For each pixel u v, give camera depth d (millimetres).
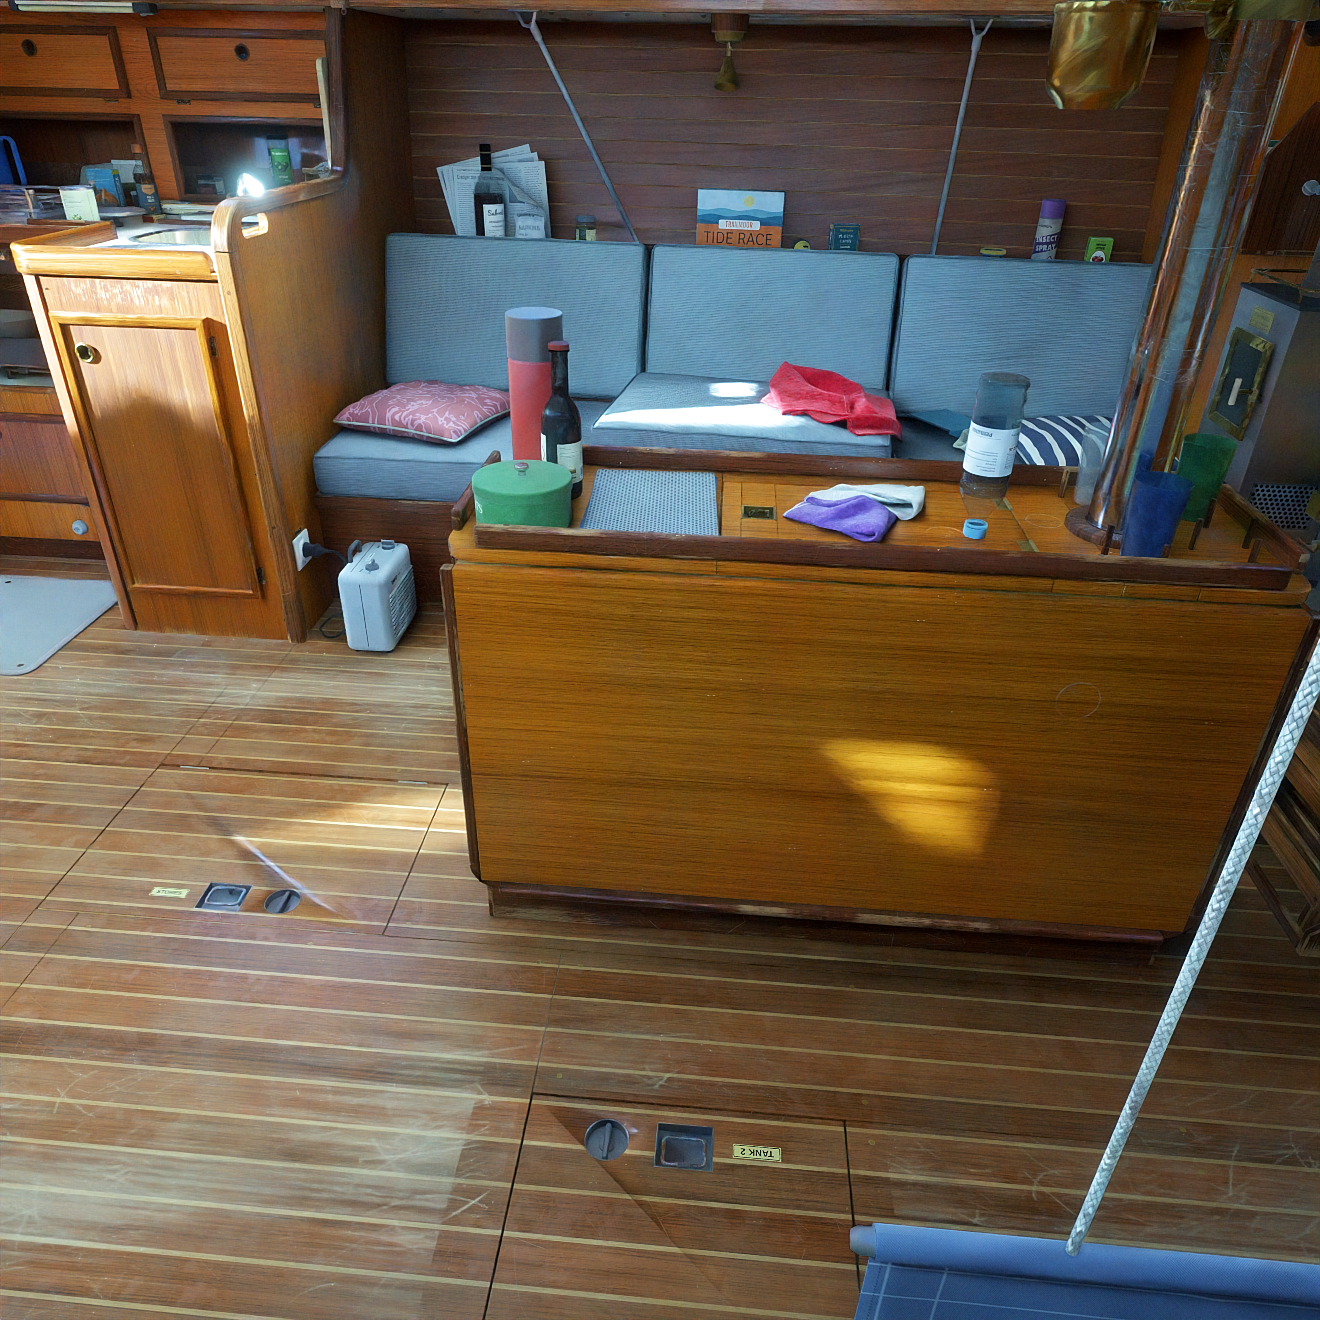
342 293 2649
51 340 2173
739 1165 1324
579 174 3079
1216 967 1639
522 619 1339
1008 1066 1466
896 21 2625
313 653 2467
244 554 2383
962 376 2767
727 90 2582
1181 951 1668
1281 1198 1299
